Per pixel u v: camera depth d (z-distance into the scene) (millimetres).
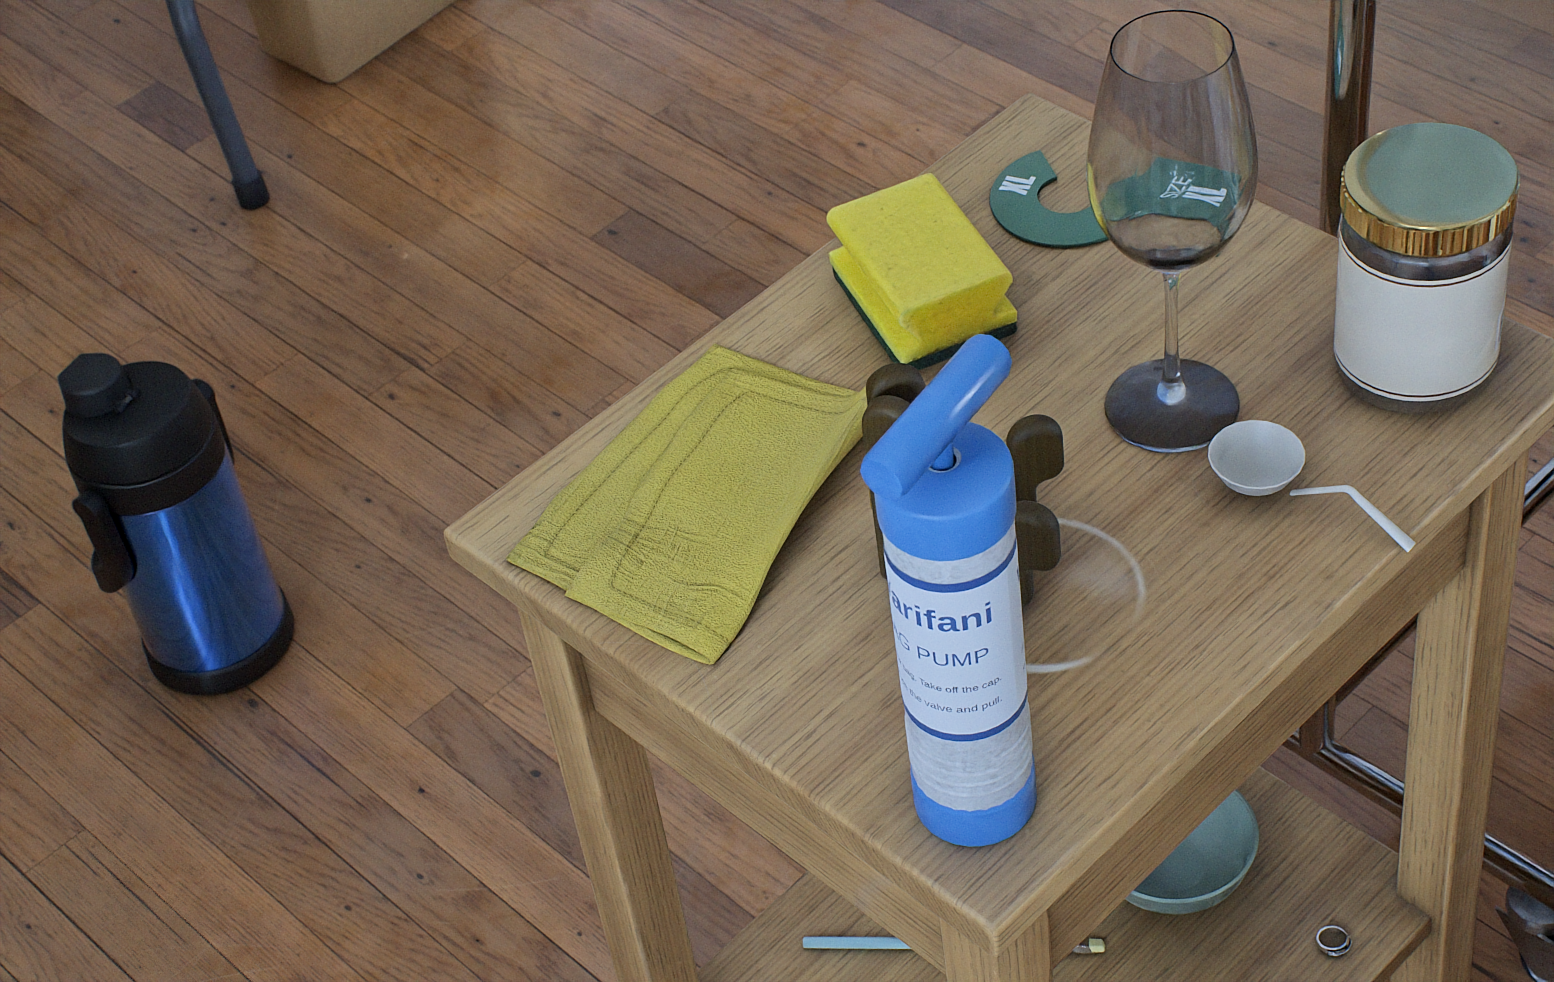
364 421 2385
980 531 1034
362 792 2073
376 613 2211
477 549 1345
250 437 2386
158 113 2762
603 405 2364
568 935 1953
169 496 2012
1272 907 1677
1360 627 1366
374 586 2234
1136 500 1317
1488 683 1513
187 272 2567
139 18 2892
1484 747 1557
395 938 1969
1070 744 1211
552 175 2615
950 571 1048
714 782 1362
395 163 2657
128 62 2834
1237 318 1404
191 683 2153
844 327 1435
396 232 2577
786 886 1961
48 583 2281
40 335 2523
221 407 2420
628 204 2568
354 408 2399
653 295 2466
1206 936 1666
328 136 2702
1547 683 2020
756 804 1337
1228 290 1421
